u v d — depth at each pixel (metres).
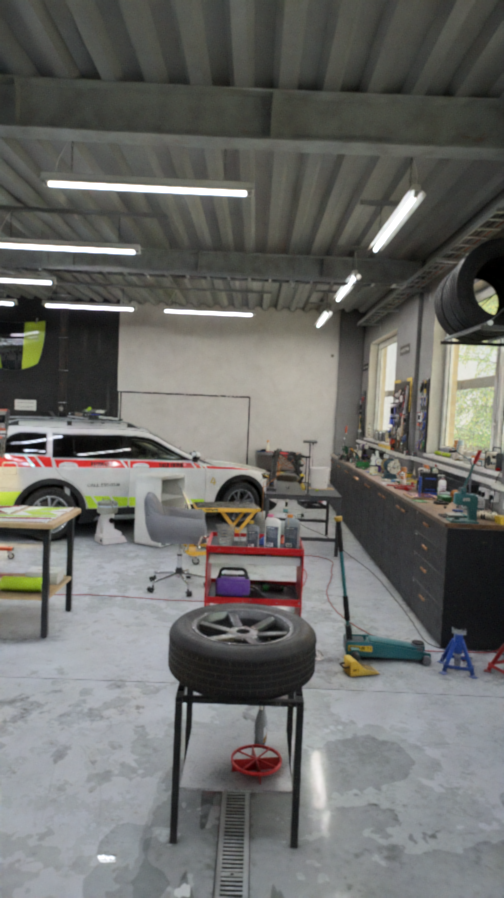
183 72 3.820
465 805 2.780
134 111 3.913
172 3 3.132
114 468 7.885
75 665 4.052
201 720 3.412
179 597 5.570
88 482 7.725
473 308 4.227
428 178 5.279
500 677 4.162
